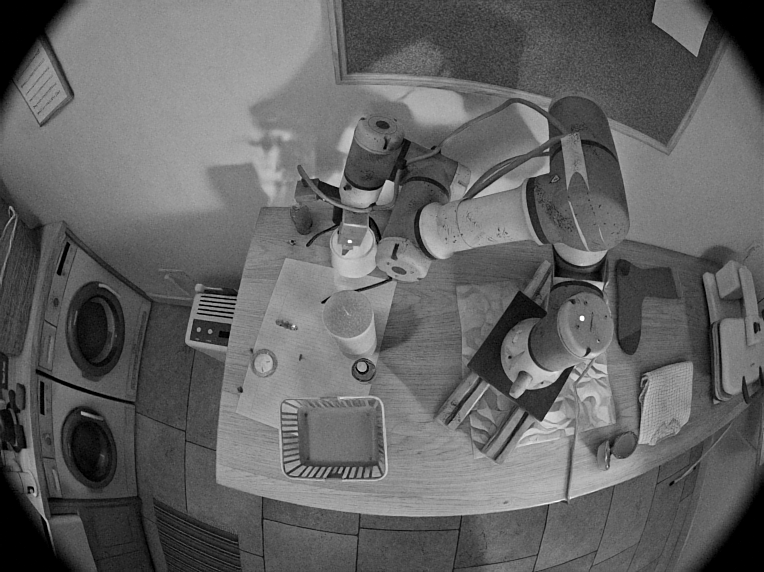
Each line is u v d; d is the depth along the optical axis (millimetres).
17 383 418
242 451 530
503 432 510
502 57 343
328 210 731
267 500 1202
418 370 597
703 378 544
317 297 651
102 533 570
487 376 545
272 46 353
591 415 547
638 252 698
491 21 290
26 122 238
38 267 660
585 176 208
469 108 454
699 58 156
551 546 1055
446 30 317
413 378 591
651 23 169
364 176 429
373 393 581
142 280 1301
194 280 1236
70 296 865
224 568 983
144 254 1022
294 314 637
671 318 623
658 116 331
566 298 405
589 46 275
